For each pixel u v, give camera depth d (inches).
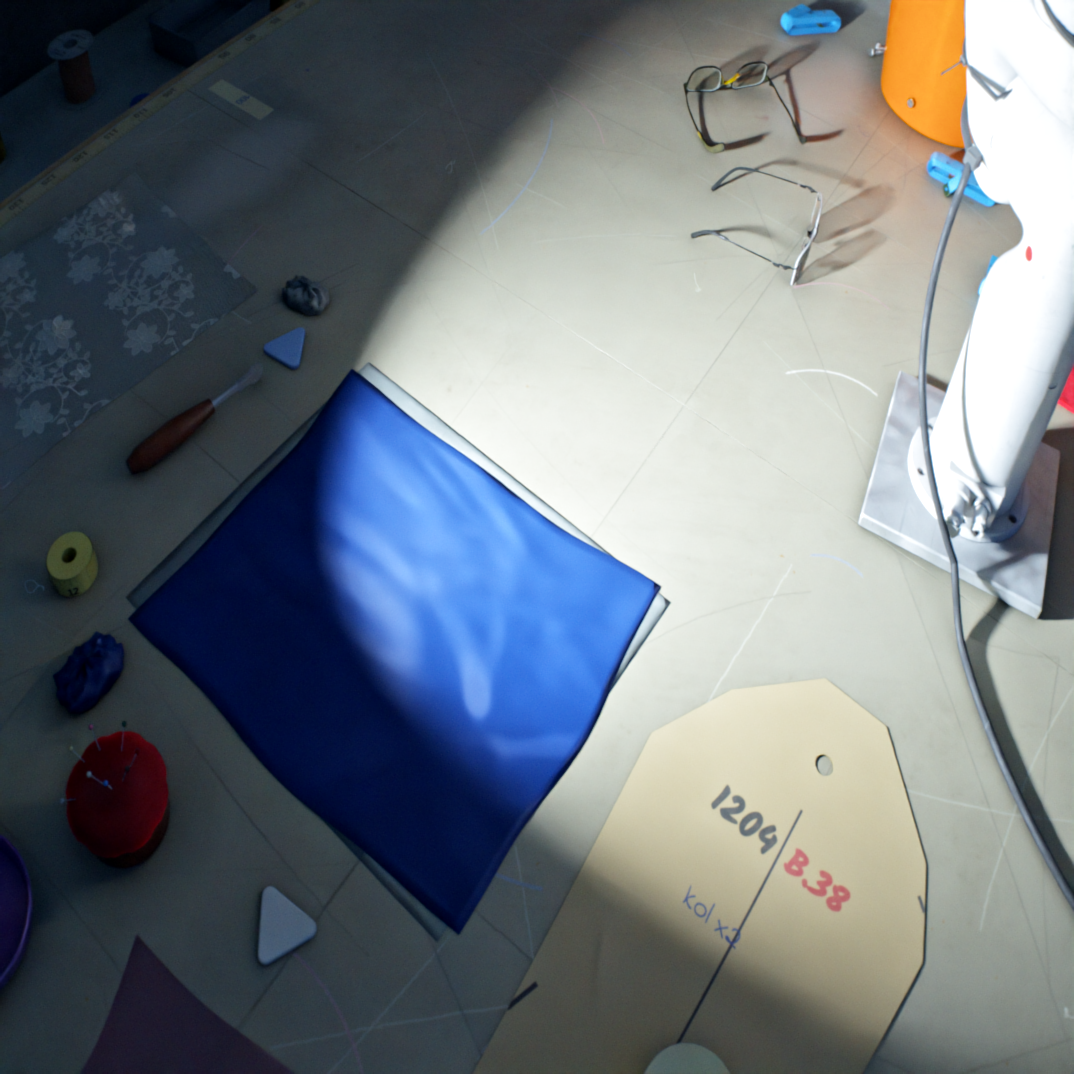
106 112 98.05
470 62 51.71
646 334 40.42
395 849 28.10
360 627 32.16
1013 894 27.79
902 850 28.51
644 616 32.84
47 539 33.54
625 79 51.41
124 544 33.58
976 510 33.66
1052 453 37.11
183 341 39.21
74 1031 24.67
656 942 26.86
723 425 37.80
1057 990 26.16
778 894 27.71
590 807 29.09
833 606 33.38
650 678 31.59
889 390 39.33
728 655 32.16
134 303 40.35
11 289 40.56
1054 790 29.70
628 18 55.23
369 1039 25.17
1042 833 28.88
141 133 47.38
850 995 26.11
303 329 39.51
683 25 55.13
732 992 26.14
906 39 48.31
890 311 42.07
